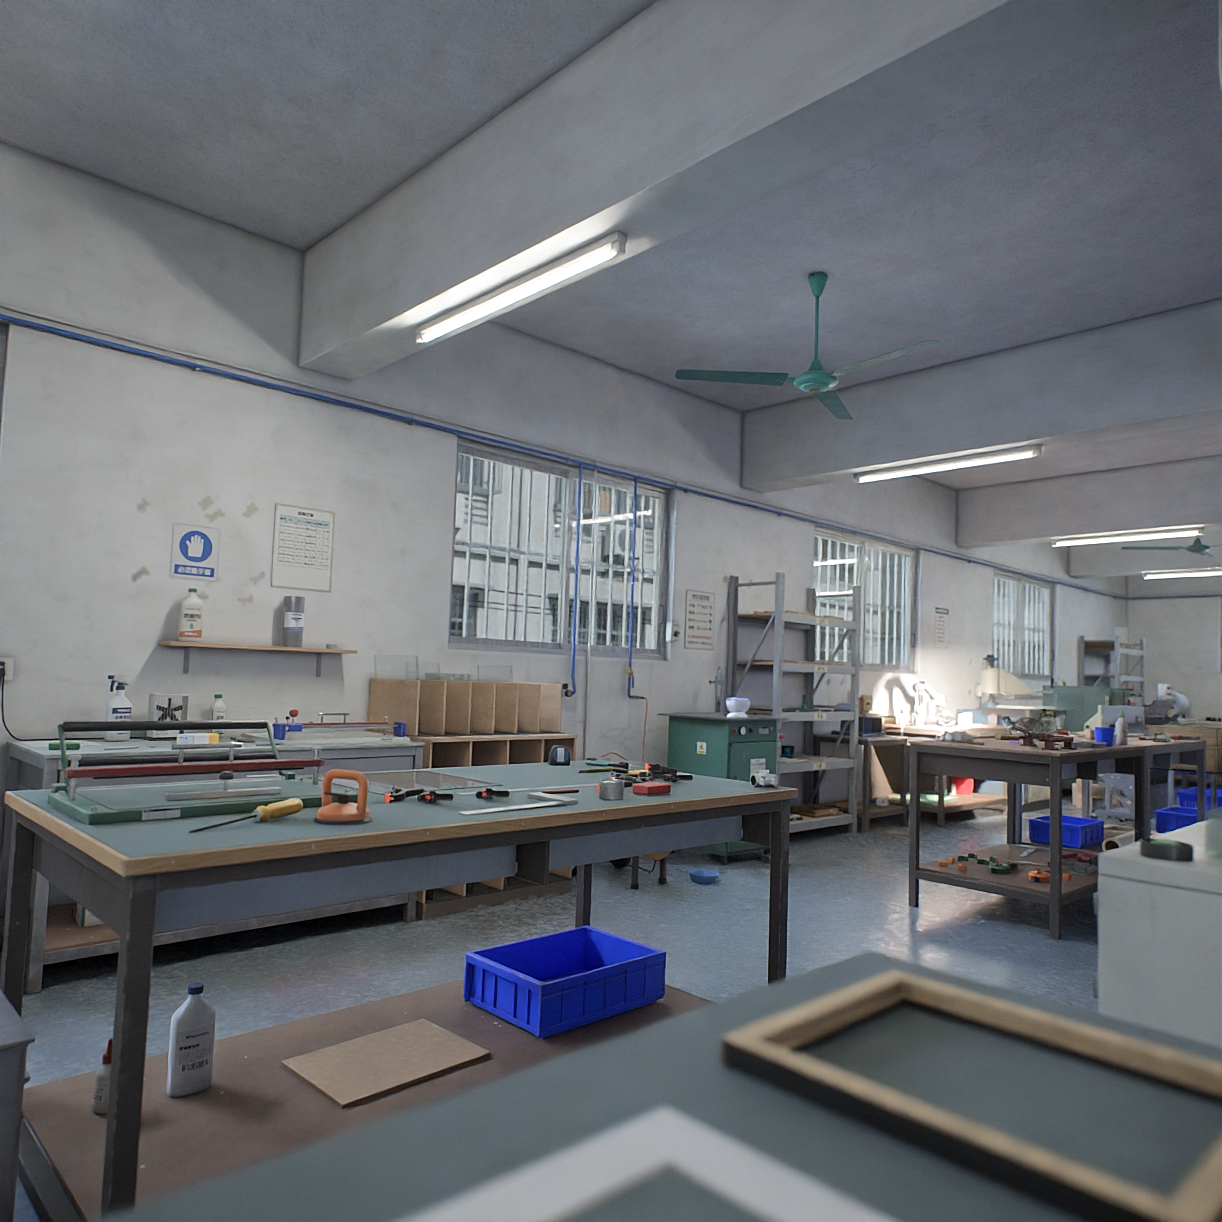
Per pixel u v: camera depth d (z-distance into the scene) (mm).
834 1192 487
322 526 4454
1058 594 11003
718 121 2483
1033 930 4280
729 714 5656
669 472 6216
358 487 4597
